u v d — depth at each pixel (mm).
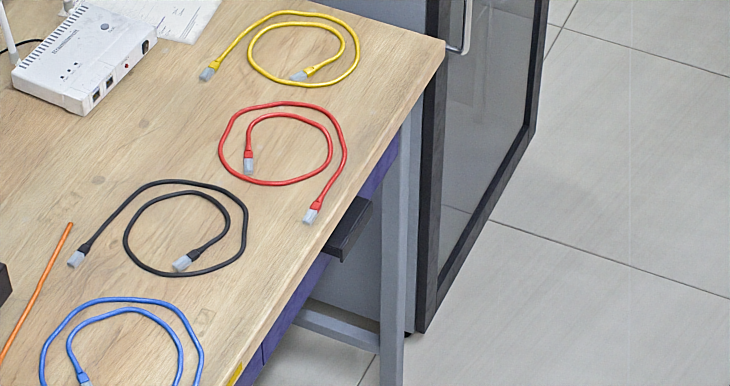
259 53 2057
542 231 2915
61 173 1899
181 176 1896
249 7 2126
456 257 2710
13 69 2037
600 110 3151
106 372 1683
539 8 2735
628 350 2714
